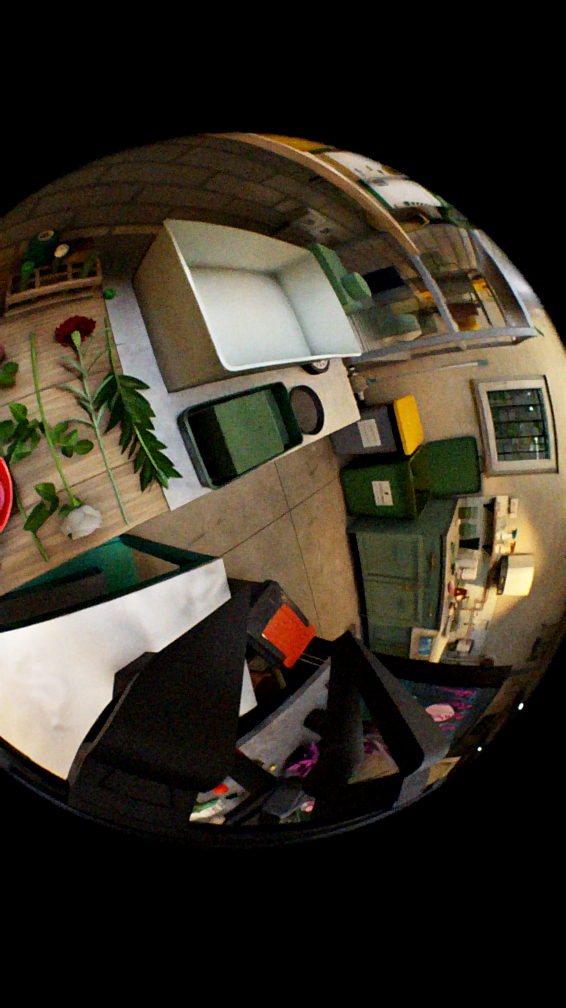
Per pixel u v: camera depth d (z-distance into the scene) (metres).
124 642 0.494
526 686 1.072
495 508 1.624
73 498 0.367
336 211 0.460
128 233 0.432
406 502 1.927
